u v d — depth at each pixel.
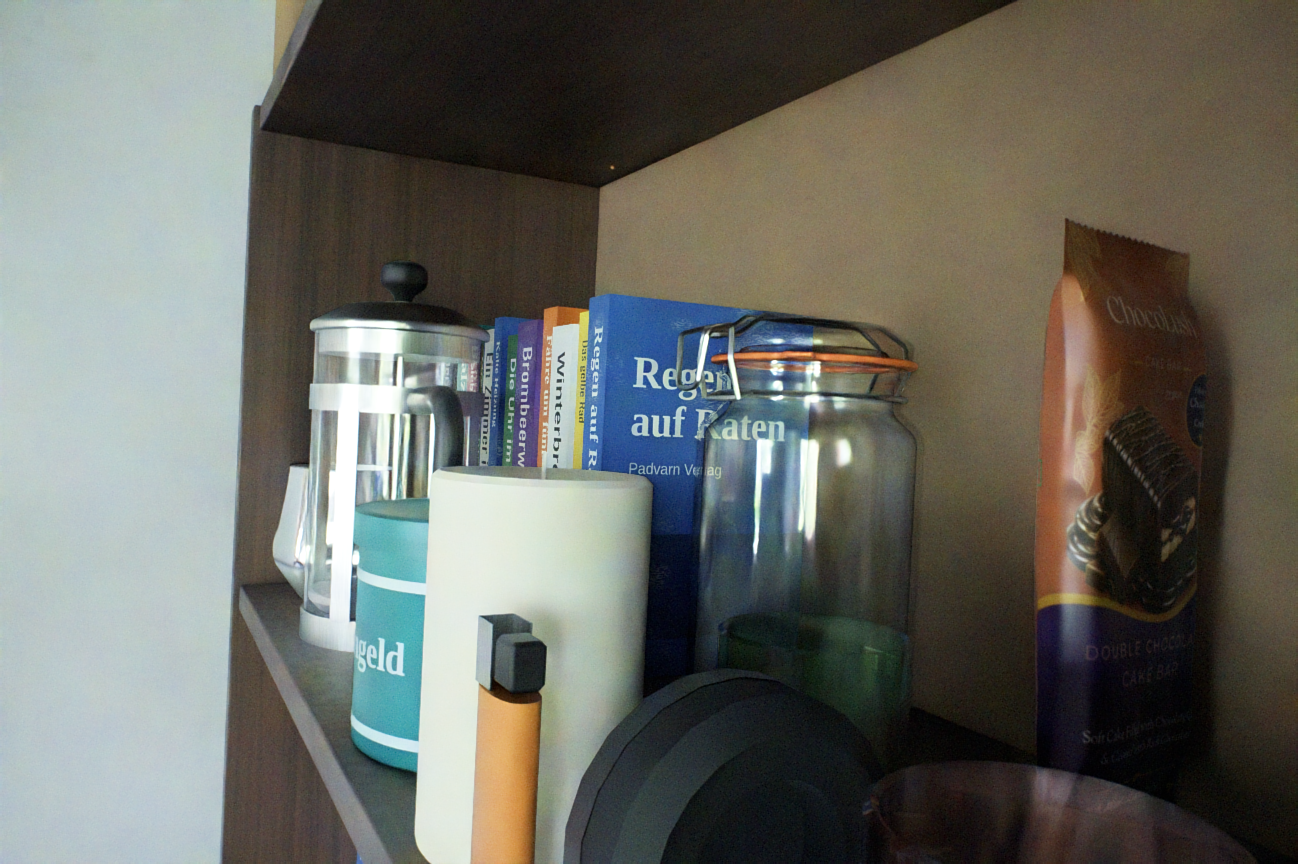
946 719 0.447
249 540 0.691
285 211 0.695
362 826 0.316
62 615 0.663
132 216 0.675
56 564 0.661
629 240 0.756
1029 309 0.414
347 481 0.516
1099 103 0.387
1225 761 0.333
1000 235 0.429
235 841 0.693
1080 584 0.293
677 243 0.688
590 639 0.272
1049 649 0.300
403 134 0.677
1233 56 0.340
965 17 0.444
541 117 0.623
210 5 0.693
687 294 0.672
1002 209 0.429
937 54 0.468
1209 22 0.348
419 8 0.463
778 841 0.219
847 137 0.525
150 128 0.678
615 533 0.276
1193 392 0.319
